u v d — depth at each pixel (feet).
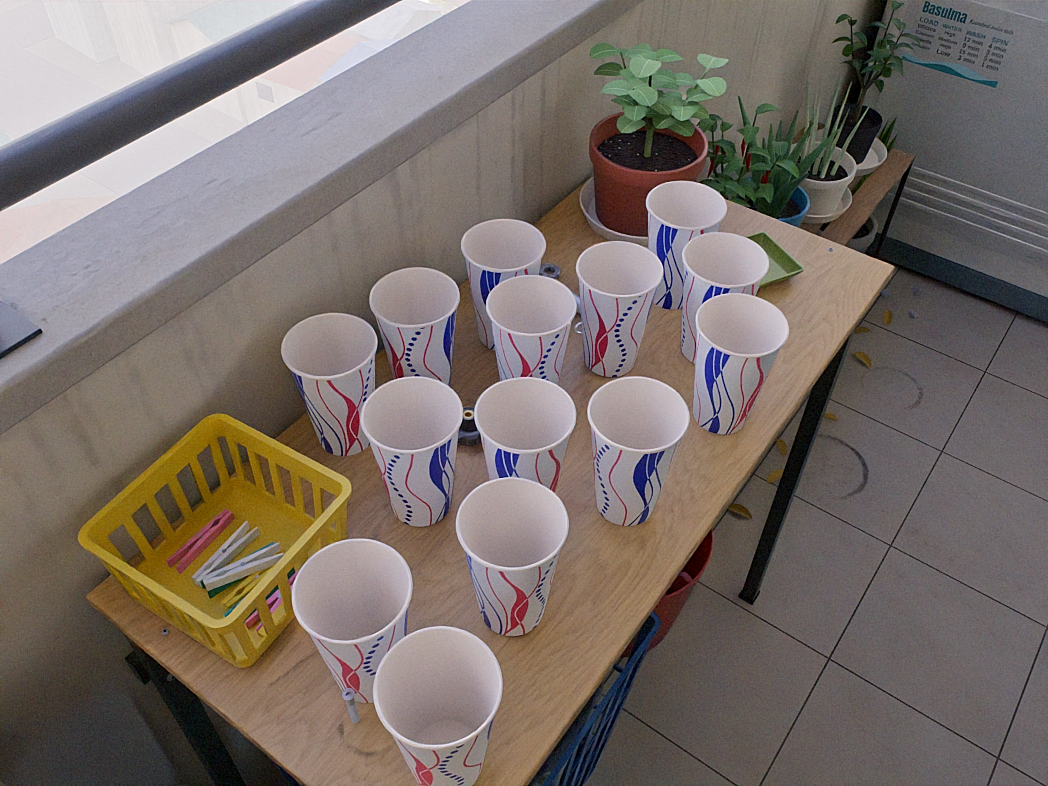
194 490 3.018
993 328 7.470
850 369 7.133
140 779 3.506
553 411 2.821
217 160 2.880
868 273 3.820
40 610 2.690
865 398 6.925
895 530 6.111
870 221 7.607
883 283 3.788
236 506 2.965
